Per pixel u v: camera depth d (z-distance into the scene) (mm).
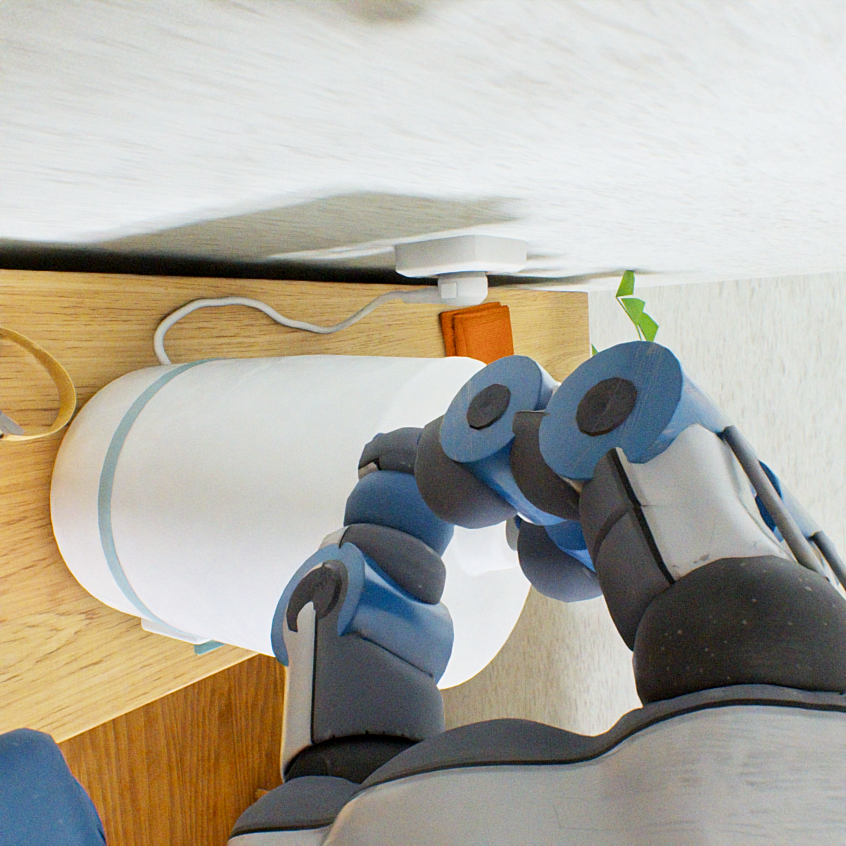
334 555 163
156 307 593
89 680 557
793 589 84
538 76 234
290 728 141
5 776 58
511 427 126
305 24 188
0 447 505
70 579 545
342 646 146
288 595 166
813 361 1322
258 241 568
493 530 408
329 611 152
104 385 561
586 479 109
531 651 1704
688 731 76
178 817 1585
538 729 98
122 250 580
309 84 231
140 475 464
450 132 293
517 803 86
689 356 1438
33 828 58
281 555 398
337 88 236
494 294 966
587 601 1614
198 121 263
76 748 1410
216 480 425
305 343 716
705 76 242
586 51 215
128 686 582
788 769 72
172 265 697
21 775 59
